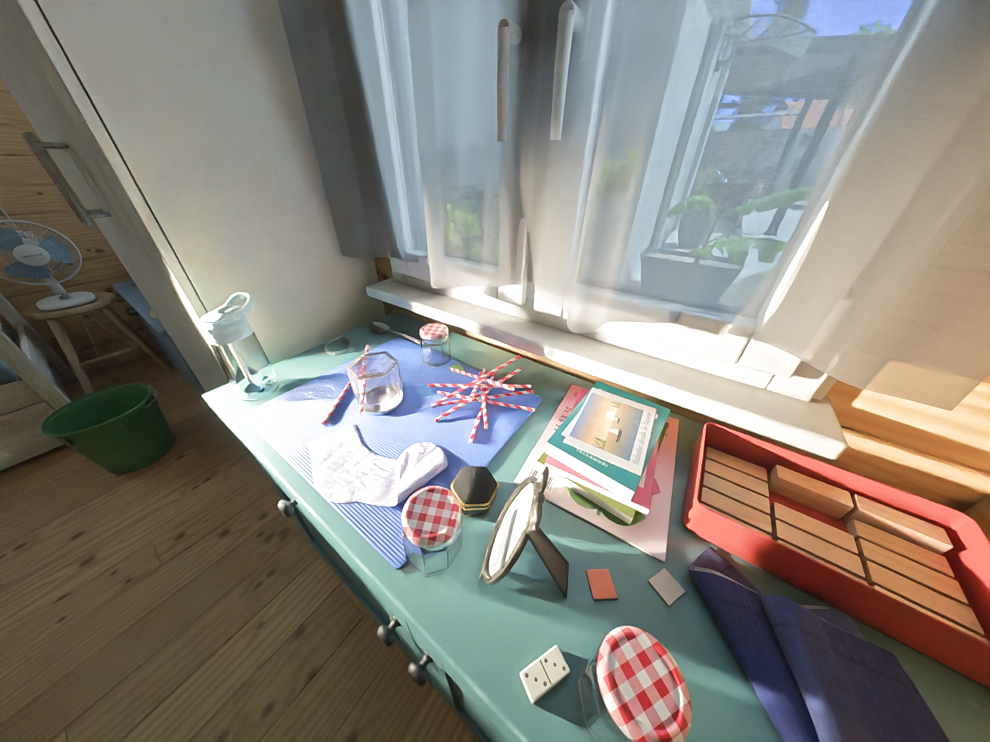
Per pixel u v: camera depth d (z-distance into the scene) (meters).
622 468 0.398
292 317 0.762
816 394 0.437
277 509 1.061
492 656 0.286
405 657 0.744
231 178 0.589
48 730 0.647
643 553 0.362
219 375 0.803
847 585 0.298
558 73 0.372
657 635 0.299
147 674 0.718
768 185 0.360
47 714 0.666
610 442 0.433
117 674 0.718
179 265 0.570
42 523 1.017
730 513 0.385
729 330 0.429
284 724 0.655
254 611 0.820
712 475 0.431
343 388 0.618
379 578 0.339
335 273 0.817
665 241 0.401
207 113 0.537
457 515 0.317
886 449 0.430
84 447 1.063
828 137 0.313
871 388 0.325
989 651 0.254
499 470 0.459
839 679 0.250
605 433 0.448
